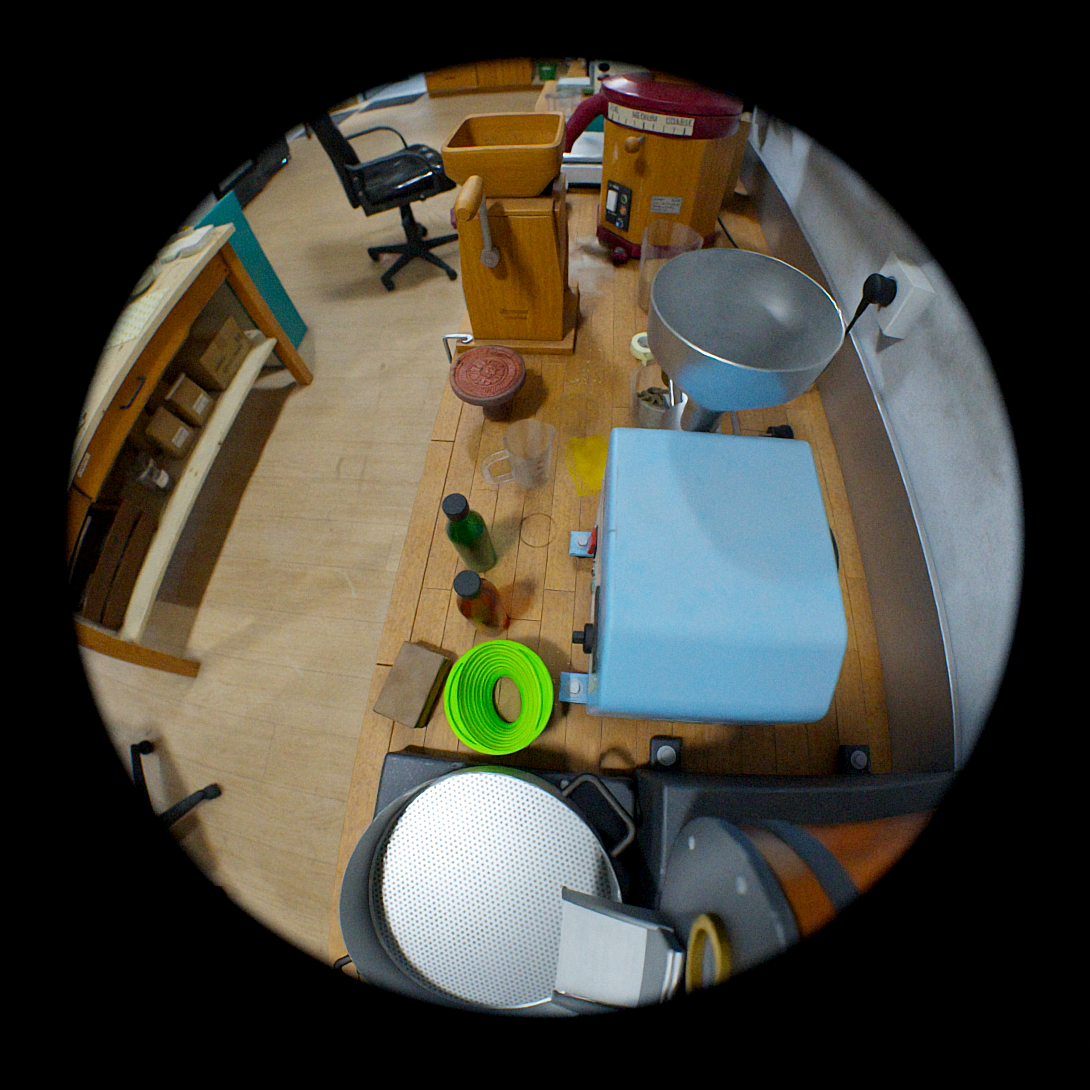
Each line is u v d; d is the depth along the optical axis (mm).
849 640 531
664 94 591
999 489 350
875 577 543
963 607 397
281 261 2447
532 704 471
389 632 563
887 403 546
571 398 724
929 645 431
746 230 948
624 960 271
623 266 884
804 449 372
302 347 2050
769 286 348
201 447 1417
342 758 1243
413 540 620
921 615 450
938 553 444
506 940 370
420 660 512
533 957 362
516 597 577
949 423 428
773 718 322
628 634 313
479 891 392
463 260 628
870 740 476
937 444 449
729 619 310
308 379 1908
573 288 827
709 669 313
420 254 2214
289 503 1647
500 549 608
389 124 3546
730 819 318
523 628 558
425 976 352
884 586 523
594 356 765
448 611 572
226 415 1476
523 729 460
